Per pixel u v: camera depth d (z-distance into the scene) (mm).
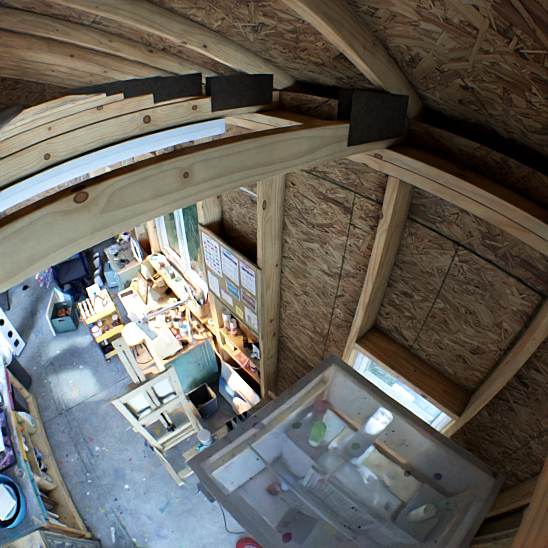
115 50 1038
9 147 908
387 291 1228
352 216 1206
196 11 668
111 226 395
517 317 811
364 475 1239
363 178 1087
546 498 121
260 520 796
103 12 545
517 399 884
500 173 698
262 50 927
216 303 2369
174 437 2471
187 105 941
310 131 582
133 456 2336
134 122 841
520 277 763
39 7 594
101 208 370
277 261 1672
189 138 1008
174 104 905
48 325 3455
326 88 1171
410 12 392
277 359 2277
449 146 787
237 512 788
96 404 2706
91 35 906
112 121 784
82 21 795
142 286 2818
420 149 866
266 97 1148
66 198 324
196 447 1622
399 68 671
